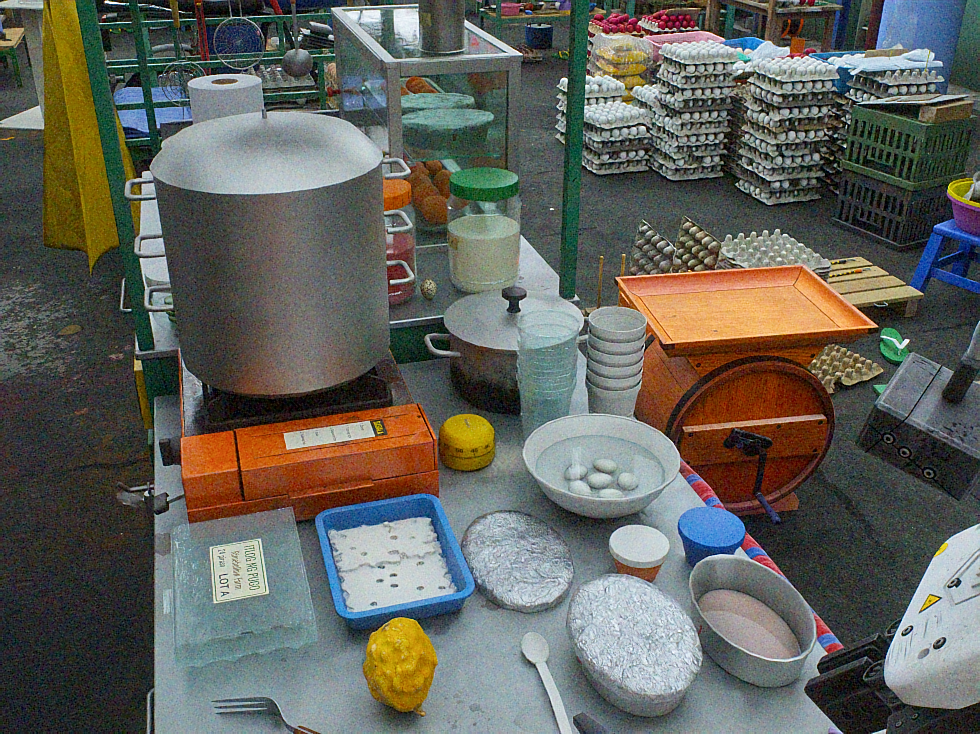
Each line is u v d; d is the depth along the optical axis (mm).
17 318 3391
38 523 2382
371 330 1131
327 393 1182
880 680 410
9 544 2311
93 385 2980
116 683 1934
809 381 2210
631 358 1173
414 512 1079
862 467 2605
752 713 850
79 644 2027
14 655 1998
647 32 5960
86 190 3405
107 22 4393
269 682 879
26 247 3975
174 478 1158
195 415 1137
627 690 820
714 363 2194
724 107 4635
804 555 2286
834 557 2280
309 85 4087
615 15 5839
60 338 3258
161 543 1051
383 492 1086
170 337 1348
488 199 1402
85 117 3346
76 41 3215
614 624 884
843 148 4491
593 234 4120
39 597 2151
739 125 4689
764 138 4369
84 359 3128
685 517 1023
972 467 339
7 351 3175
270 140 1025
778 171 4387
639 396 2421
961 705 353
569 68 1315
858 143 4016
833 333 2139
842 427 2782
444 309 1430
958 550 413
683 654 851
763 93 4322
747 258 3287
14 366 3085
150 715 975
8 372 3051
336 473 1057
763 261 3205
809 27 8120
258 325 1055
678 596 981
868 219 4295
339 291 1071
